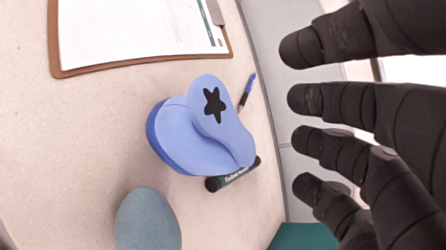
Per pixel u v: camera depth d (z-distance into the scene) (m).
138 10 0.180
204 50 0.279
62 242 0.092
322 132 0.130
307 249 0.335
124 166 0.161
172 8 0.228
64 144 0.115
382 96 0.059
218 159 0.182
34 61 0.090
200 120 0.146
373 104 0.066
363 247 0.061
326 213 0.108
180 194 0.213
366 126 0.074
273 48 0.427
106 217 0.134
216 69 0.309
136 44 0.179
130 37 0.172
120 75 0.167
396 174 0.054
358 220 0.080
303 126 0.147
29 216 0.075
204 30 0.285
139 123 0.183
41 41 0.093
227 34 0.359
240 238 0.300
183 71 0.245
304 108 0.120
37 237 0.074
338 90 0.092
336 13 0.056
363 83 0.077
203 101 0.151
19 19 0.069
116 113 0.161
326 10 0.332
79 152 0.126
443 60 0.186
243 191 0.327
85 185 0.125
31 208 0.078
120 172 0.157
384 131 0.055
